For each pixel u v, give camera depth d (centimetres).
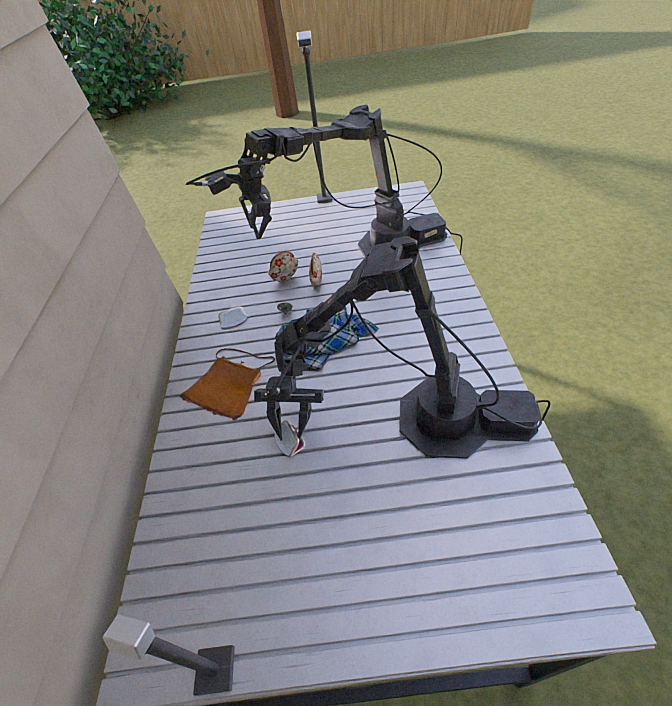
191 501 89.5
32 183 76.6
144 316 112.7
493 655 66.9
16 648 60.0
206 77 589.3
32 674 61.8
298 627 72.2
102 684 69.8
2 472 61.2
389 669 67.1
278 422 93.8
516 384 102.1
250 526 84.7
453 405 85.4
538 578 73.3
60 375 76.2
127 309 104.9
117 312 100.2
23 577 62.9
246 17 545.8
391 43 579.8
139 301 111.5
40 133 79.7
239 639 71.9
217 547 82.5
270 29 413.4
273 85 449.1
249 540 82.8
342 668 67.8
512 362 105.1
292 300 129.5
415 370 106.6
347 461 92.0
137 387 105.0
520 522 80.9
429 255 137.5
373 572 77.8
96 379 87.9
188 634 73.2
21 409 66.4
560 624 68.7
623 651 66.8
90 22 426.5
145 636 46.0
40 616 64.6
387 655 68.3
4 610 59.2
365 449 93.4
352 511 84.6
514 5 562.6
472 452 89.2
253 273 141.1
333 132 102.4
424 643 68.9
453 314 119.5
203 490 90.9
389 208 132.2
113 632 45.7
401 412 97.7
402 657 67.9
